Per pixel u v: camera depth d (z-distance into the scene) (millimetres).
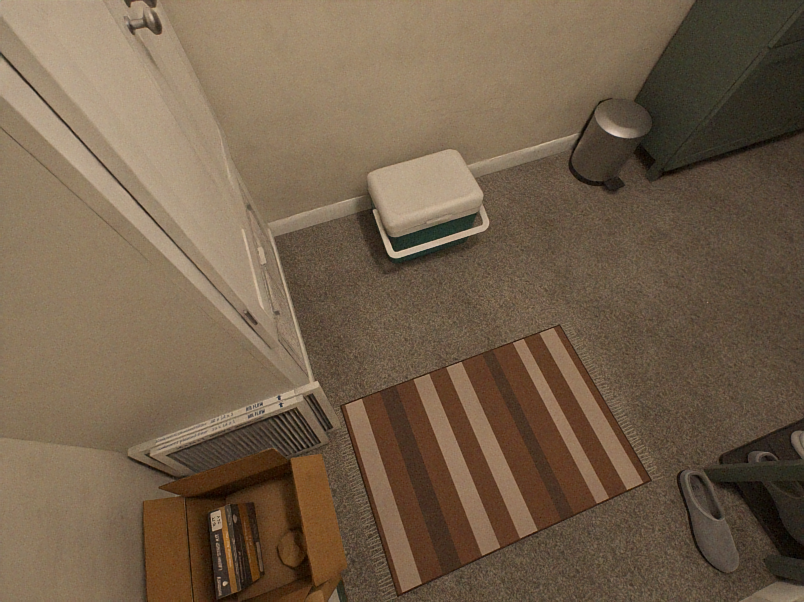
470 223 1557
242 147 1288
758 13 1260
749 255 1673
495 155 1782
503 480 1293
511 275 1626
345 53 1143
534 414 1383
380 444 1337
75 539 804
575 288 1602
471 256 1664
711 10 1379
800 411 1400
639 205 1783
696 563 1206
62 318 501
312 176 1501
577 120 1777
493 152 1759
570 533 1236
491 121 1589
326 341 1500
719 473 1254
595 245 1691
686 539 1232
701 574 1194
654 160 1898
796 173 1865
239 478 1055
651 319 1546
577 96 1643
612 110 1617
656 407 1402
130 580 914
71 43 378
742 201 1794
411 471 1302
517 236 1709
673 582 1185
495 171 1862
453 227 1536
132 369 675
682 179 1848
